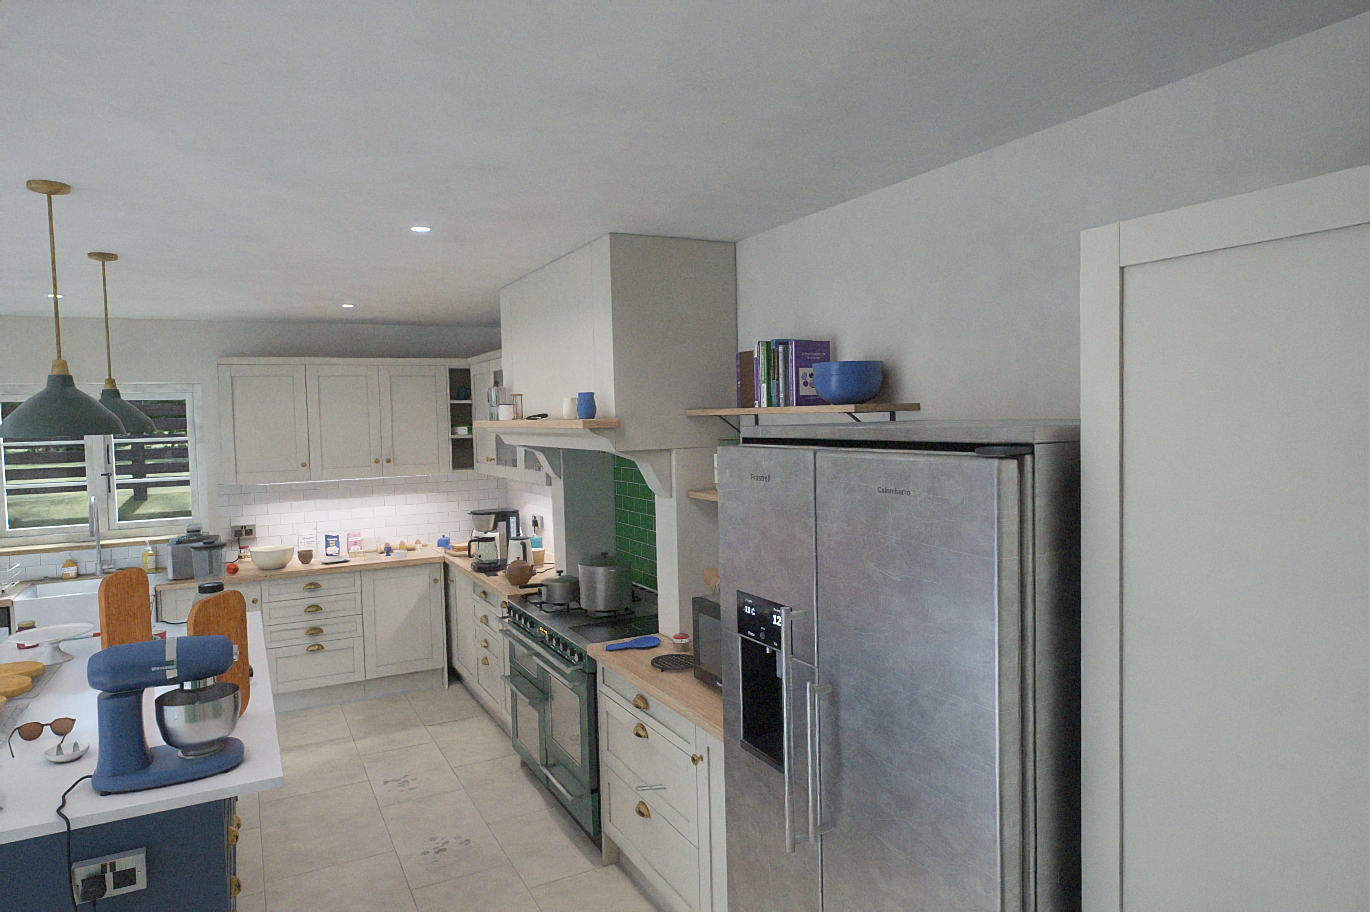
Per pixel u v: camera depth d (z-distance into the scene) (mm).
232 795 2140
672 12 1449
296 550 5803
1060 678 1451
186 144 2064
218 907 2134
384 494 6058
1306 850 1138
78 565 5235
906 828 1606
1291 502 1135
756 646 2138
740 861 2163
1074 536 1456
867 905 1720
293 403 5479
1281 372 1139
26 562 5114
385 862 3502
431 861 3501
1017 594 1401
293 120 1919
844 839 1777
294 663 5301
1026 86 1828
